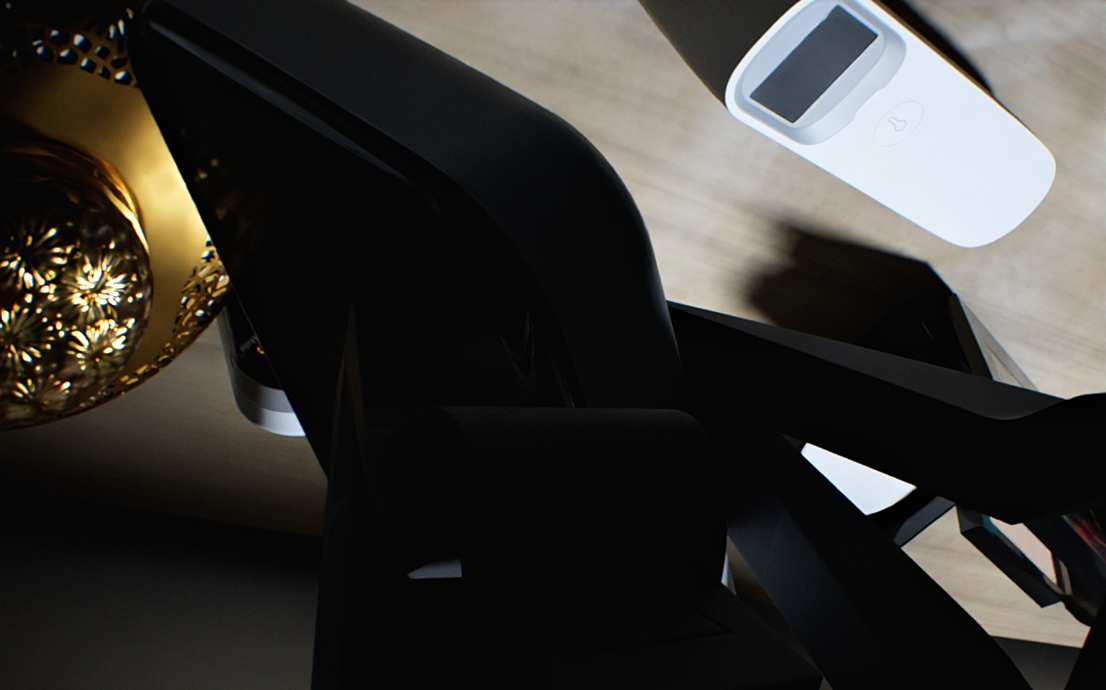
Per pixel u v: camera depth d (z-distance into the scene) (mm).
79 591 410
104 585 417
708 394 190
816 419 178
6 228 259
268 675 428
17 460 386
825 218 432
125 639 408
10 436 380
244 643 432
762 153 407
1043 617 626
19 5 259
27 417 289
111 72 273
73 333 277
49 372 281
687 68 380
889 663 174
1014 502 159
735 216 419
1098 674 154
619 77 374
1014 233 463
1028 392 175
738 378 186
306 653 442
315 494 434
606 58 369
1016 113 429
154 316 313
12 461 385
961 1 394
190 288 313
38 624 394
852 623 177
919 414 167
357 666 144
